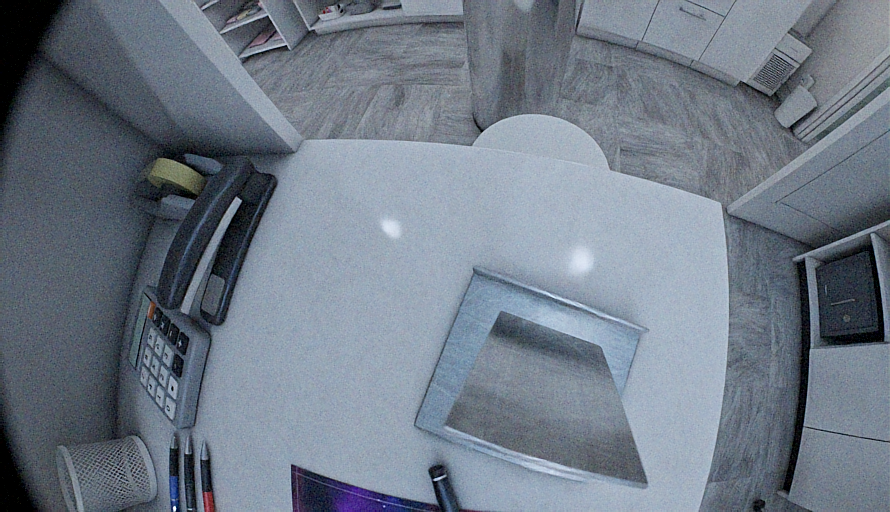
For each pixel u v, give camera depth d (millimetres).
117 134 119
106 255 138
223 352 166
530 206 196
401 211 194
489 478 152
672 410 162
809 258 900
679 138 1142
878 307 539
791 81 1162
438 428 155
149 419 142
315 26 1296
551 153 561
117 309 156
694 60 1248
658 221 195
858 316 621
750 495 741
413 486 149
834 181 589
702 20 944
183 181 153
